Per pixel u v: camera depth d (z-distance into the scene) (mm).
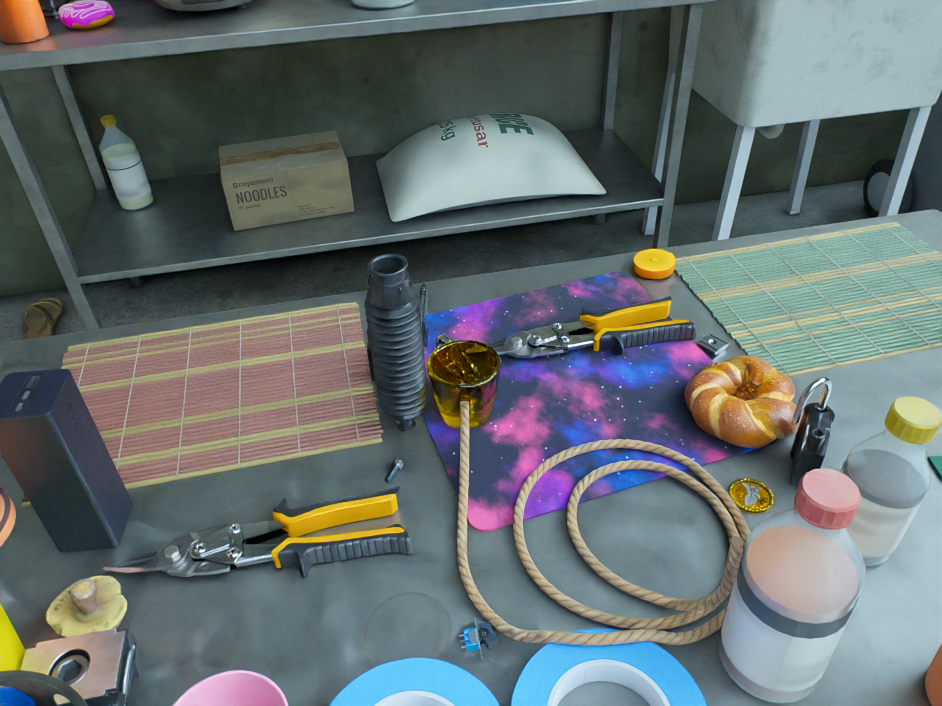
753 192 2601
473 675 549
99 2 1554
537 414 752
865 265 937
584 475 688
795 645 476
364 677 525
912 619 571
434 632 576
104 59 1462
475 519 654
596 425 737
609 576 599
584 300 899
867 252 959
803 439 650
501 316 880
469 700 510
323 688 545
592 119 2313
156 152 2105
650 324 824
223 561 615
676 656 555
